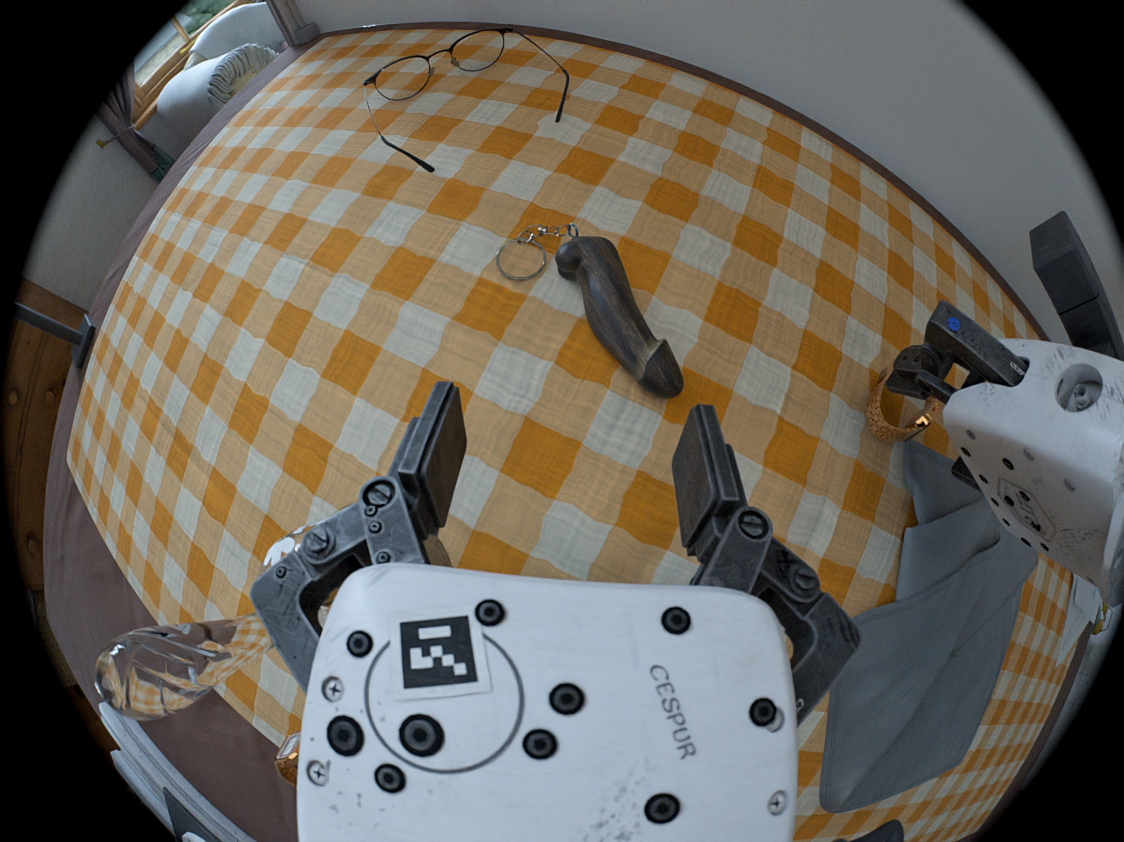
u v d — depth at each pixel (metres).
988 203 0.206
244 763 0.169
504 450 0.216
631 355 0.203
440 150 0.250
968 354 0.098
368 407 0.218
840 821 0.170
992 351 0.088
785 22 0.185
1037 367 0.070
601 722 0.055
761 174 0.253
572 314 0.229
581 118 0.255
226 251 0.235
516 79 0.266
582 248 0.208
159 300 0.229
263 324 0.225
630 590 0.077
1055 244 0.057
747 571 0.088
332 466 0.212
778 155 0.258
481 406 0.219
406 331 0.224
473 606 0.071
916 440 0.223
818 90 0.237
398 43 0.285
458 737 0.051
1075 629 0.186
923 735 0.182
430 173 0.245
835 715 0.190
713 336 0.229
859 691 0.191
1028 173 0.137
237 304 0.228
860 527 0.211
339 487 0.210
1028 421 0.069
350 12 0.271
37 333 0.317
